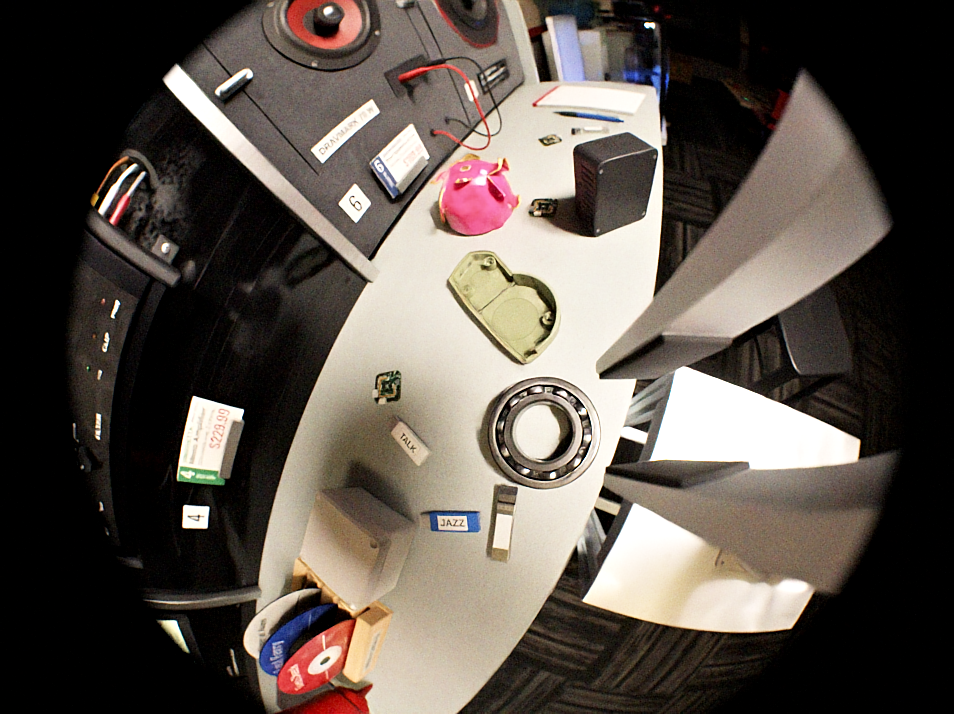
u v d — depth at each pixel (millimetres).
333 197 234
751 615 114
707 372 901
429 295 281
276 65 99
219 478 169
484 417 216
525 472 175
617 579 208
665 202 1247
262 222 176
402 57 203
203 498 156
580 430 172
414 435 222
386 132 252
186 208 104
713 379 252
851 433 466
